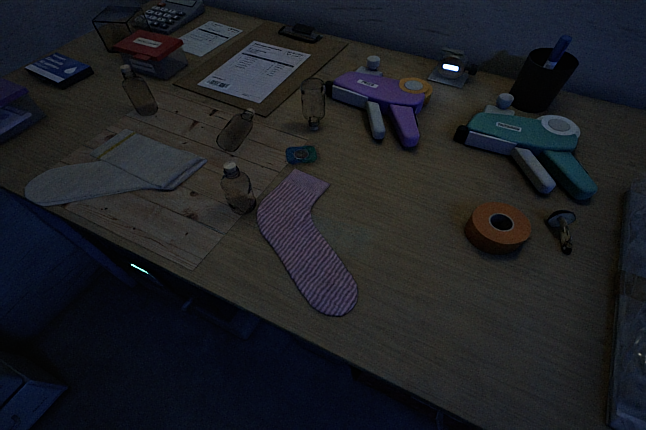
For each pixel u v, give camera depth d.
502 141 0.588
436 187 0.570
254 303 0.453
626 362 0.399
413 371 0.404
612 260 0.489
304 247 0.498
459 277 0.474
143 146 0.622
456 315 0.443
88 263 1.322
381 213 0.539
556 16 0.646
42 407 1.078
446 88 0.731
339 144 0.631
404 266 0.484
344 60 0.797
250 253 0.497
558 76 0.610
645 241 0.495
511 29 0.695
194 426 1.086
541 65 0.673
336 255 0.491
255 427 1.084
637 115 0.677
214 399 1.130
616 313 0.440
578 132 0.601
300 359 1.202
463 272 0.478
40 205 0.549
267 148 0.624
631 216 0.521
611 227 0.522
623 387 0.362
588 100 0.706
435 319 0.440
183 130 0.654
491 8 0.683
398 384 0.395
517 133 0.592
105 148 0.619
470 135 0.604
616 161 0.603
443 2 0.712
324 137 0.642
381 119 0.628
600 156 0.611
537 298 0.456
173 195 0.560
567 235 0.493
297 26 0.857
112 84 0.744
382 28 0.811
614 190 0.565
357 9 0.803
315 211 0.541
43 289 1.200
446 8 0.718
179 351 1.219
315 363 1.195
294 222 0.523
